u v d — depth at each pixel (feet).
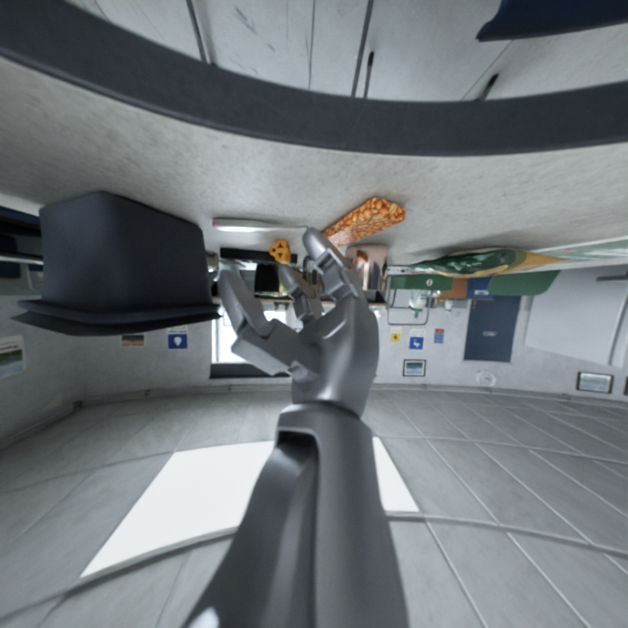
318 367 0.346
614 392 10.952
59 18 0.280
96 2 2.075
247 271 8.087
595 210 0.606
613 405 10.780
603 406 10.924
